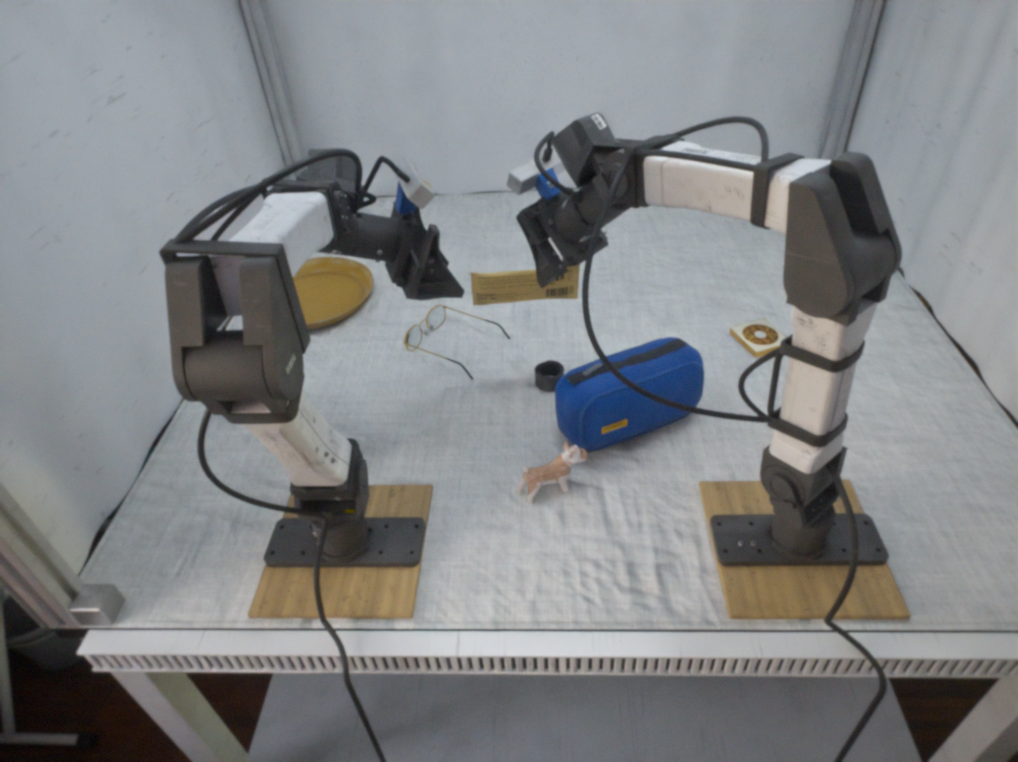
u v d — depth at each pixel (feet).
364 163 5.355
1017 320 3.206
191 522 3.061
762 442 3.224
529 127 5.121
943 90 3.771
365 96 5.028
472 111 5.074
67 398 2.838
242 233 2.063
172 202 3.702
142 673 2.998
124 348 3.252
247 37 4.660
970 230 3.554
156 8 3.585
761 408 3.399
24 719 5.343
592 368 3.068
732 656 2.452
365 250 2.769
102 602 2.634
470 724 4.366
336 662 2.591
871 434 3.221
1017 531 2.768
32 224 2.706
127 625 2.683
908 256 4.193
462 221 5.115
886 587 2.581
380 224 2.773
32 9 2.716
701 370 3.188
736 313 4.021
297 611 2.653
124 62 3.298
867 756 4.085
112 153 3.211
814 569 2.658
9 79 2.582
